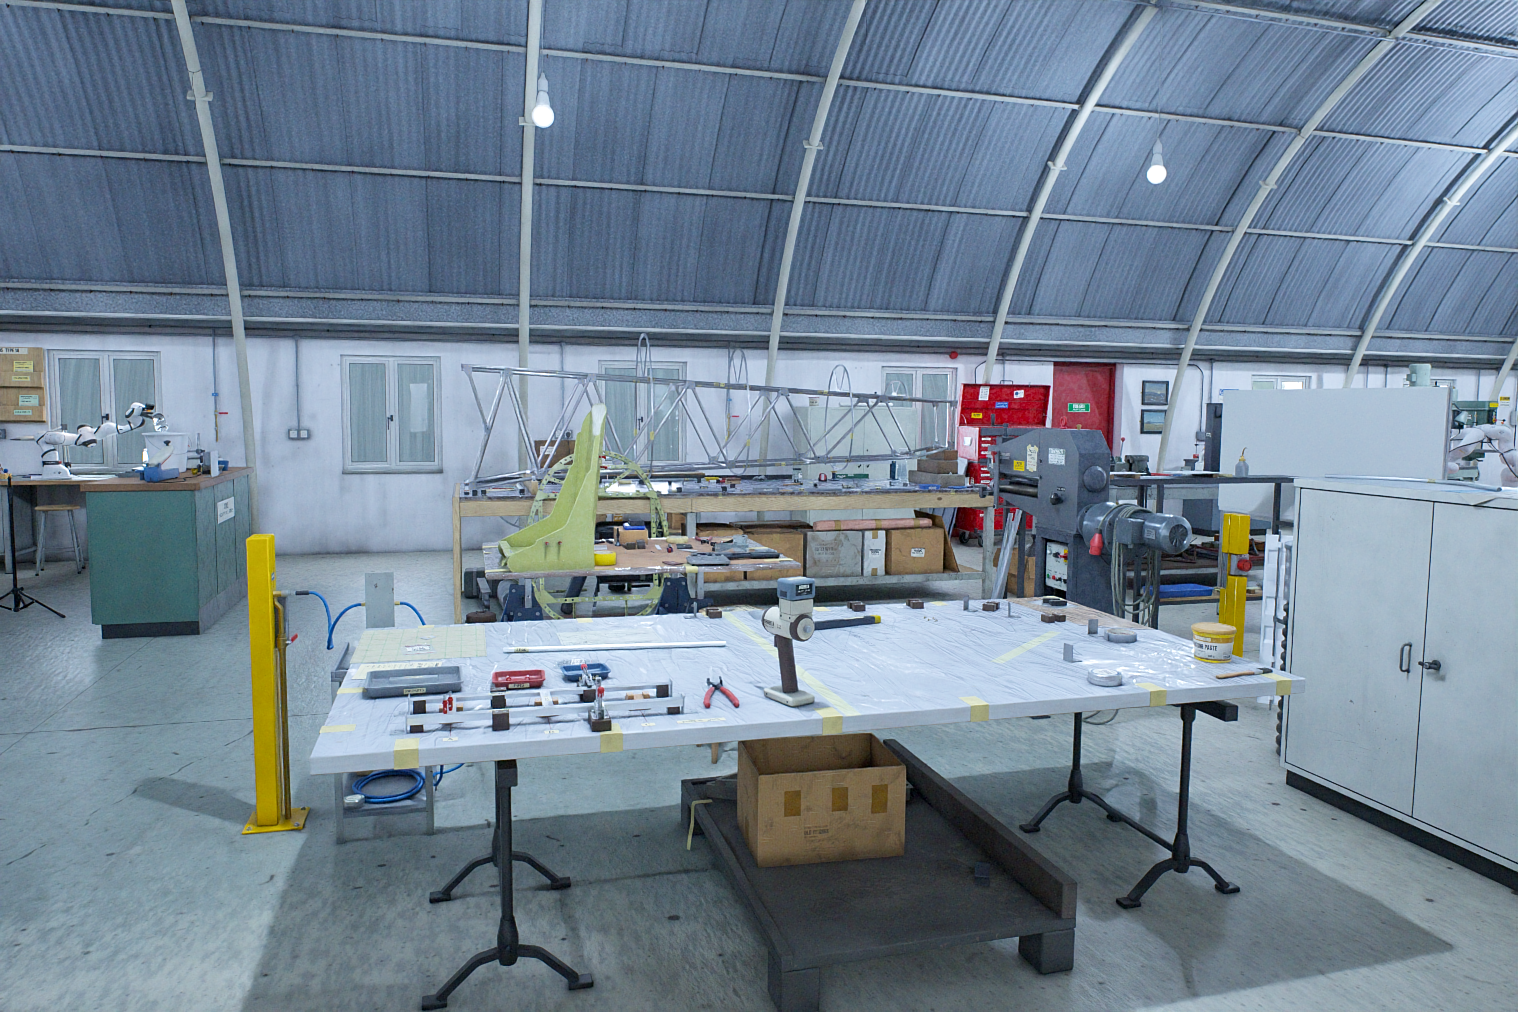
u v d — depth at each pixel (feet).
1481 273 39.922
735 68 27.680
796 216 31.211
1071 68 29.537
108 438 30.384
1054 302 36.100
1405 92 32.265
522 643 9.953
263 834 11.324
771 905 8.876
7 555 27.885
